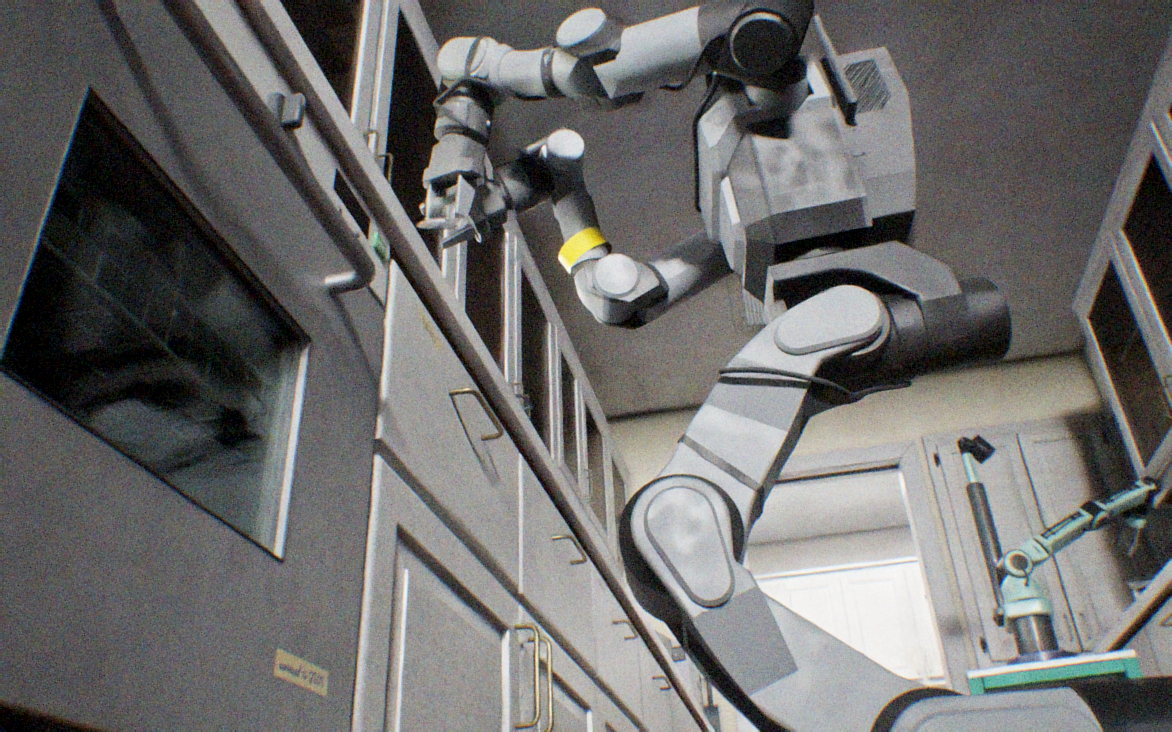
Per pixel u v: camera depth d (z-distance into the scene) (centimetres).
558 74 143.3
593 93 144.3
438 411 114.7
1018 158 342.5
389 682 91.2
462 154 151.6
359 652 85.4
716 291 401.9
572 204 164.8
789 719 100.0
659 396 474.7
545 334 345.5
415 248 110.7
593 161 332.8
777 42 123.0
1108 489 419.0
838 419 465.5
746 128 133.6
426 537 104.6
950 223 371.6
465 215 151.1
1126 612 263.0
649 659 247.5
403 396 104.1
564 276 387.7
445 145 154.8
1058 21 291.9
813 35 291.6
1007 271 400.4
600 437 420.1
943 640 403.5
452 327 123.4
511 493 141.1
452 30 283.3
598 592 194.5
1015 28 293.3
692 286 160.7
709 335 430.2
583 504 351.6
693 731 319.1
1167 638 241.9
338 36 207.6
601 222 360.5
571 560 174.2
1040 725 93.1
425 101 257.7
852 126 135.6
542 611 148.6
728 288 400.5
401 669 93.1
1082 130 332.1
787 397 117.6
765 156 131.7
